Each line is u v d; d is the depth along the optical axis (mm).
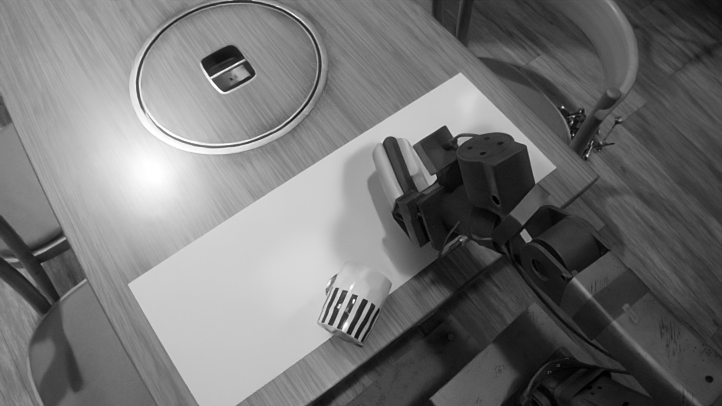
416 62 1032
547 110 1334
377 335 807
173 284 832
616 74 1051
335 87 1002
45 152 932
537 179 926
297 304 824
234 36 1055
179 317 810
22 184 1214
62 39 1050
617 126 1868
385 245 868
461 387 764
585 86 1941
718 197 1753
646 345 414
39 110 972
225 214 887
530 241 509
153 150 937
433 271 852
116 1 1096
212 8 1087
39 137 946
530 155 946
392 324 814
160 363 780
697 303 1588
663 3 2154
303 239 870
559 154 950
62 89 994
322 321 746
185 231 872
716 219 1716
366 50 1042
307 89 1000
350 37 1056
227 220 881
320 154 939
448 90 1003
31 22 1072
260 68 1020
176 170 921
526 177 512
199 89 997
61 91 992
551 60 1990
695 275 1629
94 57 1028
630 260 1648
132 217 881
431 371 1482
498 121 976
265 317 814
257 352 790
